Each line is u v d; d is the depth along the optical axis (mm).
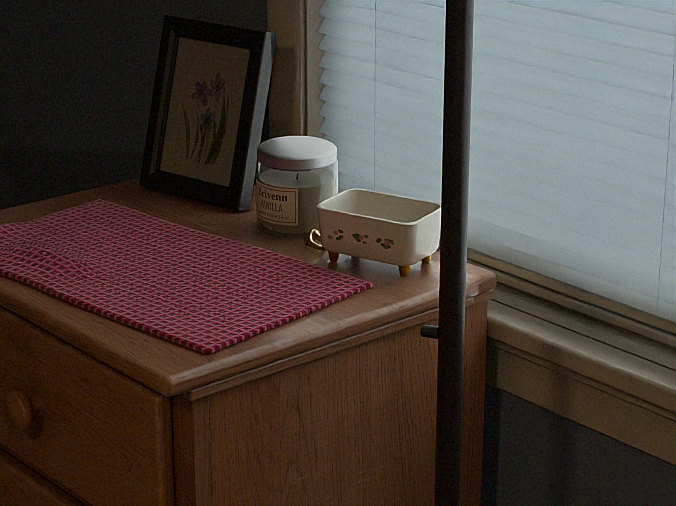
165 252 1834
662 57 1639
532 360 1814
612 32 1675
